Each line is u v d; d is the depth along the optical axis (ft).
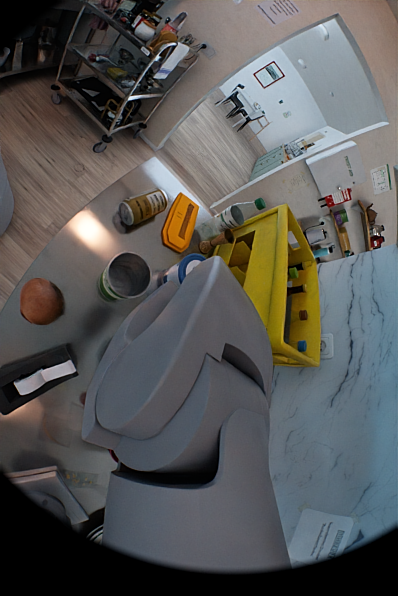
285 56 8.844
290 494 0.576
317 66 5.724
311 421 1.048
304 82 10.593
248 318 0.319
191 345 0.170
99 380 0.170
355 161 3.314
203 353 0.180
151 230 1.299
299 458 0.832
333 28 1.959
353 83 3.991
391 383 0.830
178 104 3.503
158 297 0.376
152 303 0.356
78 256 0.807
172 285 0.457
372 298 1.417
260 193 5.450
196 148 6.810
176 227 1.454
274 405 1.363
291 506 0.469
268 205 5.747
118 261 0.871
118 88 1.942
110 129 2.720
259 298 1.026
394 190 3.740
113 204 1.061
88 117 2.868
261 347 0.315
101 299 0.874
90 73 2.324
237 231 1.793
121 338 0.245
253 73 11.063
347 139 3.274
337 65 3.919
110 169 3.484
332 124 11.552
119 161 3.723
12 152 1.310
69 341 0.640
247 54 2.207
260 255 1.288
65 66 1.737
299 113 13.526
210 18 1.446
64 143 2.390
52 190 2.243
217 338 0.211
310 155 4.001
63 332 0.628
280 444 1.024
